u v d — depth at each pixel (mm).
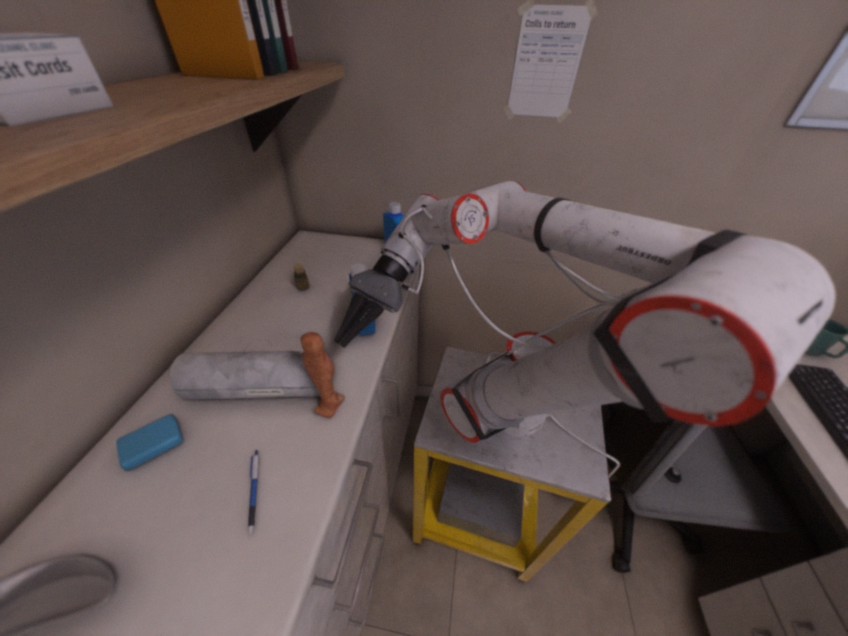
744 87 778
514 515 1138
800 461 1415
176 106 442
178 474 576
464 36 806
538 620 1132
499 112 895
